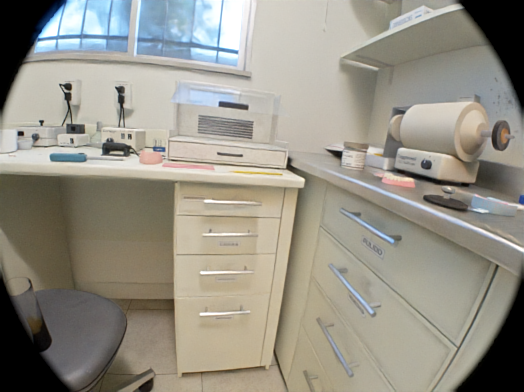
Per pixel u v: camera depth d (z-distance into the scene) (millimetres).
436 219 300
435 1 858
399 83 1117
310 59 1177
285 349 902
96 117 1030
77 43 969
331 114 1279
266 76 1154
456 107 565
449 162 585
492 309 237
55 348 436
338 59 1208
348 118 1307
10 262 683
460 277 289
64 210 1078
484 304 249
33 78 909
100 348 480
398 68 1121
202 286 780
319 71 1203
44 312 524
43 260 910
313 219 736
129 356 938
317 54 1178
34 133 773
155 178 626
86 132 1007
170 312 1238
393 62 1108
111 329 539
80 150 817
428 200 346
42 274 896
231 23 1125
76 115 1006
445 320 302
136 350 975
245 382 908
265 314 870
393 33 808
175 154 769
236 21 1127
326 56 1190
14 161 526
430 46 840
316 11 1118
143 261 1261
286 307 921
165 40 1081
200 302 795
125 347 977
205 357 866
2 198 650
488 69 677
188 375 904
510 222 283
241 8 1115
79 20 940
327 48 1180
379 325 432
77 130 899
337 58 1205
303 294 777
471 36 653
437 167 596
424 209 320
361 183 466
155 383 843
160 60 1014
